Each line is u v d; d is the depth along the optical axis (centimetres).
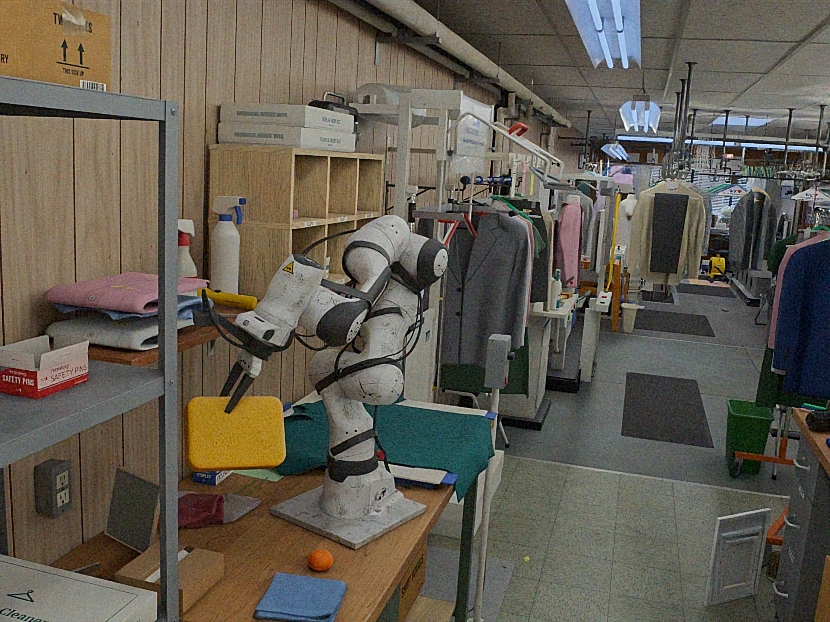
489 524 396.8
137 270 183.6
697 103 723.9
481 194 568.9
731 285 1368.0
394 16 280.2
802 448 303.1
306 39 258.6
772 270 437.9
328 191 225.4
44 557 162.0
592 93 696.7
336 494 189.0
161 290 126.5
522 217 394.3
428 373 350.5
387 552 176.4
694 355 809.1
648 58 472.6
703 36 388.2
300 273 152.7
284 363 269.5
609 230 717.7
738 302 1190.4
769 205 749.6
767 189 1135.1
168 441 127.9
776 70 482.1
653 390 663.8
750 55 433.9
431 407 274.7
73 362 116.1
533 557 365.0
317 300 159.6
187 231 182.1
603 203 1098.1
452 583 336.8
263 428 155.5
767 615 324.6
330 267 253.7
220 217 199.6
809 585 282.8
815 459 281.4
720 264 1449.2
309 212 226.7
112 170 170.8
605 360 764.5
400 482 214.8
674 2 317.6
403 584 266.6
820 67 455.5
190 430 149.1
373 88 295.9
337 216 237.7
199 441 149.0
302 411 260.5
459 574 283.7
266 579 161.8
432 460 223.2
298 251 229.6
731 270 1604.6
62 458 164.7
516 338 365.2
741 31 367.8
